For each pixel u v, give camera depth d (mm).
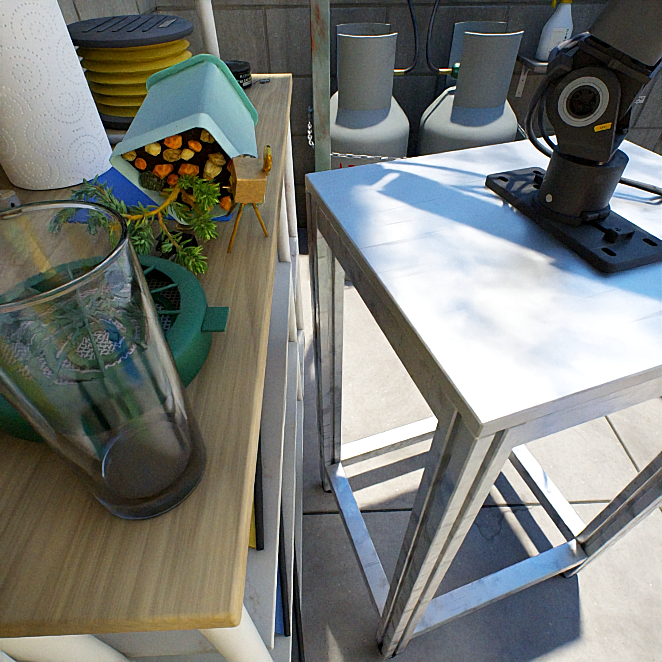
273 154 575
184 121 338
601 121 351
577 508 1013
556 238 416
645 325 327
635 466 1095
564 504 880
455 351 309
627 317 334
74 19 897
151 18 660
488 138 1337
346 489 906
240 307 350
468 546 954
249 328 332
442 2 1392
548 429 311
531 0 1397
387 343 1408
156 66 611
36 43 423
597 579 905
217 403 281
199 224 367
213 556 214
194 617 196
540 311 340
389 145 1355
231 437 262
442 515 359
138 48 591
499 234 422
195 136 354
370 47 1202
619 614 860
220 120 361
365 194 484
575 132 366
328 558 938
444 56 1497
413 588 496
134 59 593
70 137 481
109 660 348
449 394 296
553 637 833
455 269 381
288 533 676
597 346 312
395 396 1253
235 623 205
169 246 368
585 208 406
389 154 1377
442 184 501
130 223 386
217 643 260
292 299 899
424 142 1442
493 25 1339
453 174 520
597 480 1063
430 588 521
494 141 1347
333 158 1393
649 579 904
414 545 465
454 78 1343
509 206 462
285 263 824
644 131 1703
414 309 342
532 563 801
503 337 319
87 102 491
